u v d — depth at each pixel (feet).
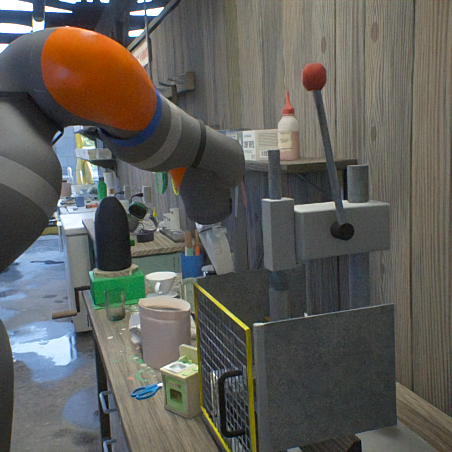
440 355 4.024
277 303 3.386
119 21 16.617
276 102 6.213
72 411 10.314
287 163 4.668
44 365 12.522
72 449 9.071
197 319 3.826
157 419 4.022
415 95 3.987
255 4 6.514
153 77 12.176
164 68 11.120
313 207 3.384
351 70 4.730
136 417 4.071
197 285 3.712
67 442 9.288
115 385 4.616
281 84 6.047
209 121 8.640
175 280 7.405
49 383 11.573
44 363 12.636
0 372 2.039
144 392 4.408
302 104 5.622
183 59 9.724
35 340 14.155
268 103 6.425
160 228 11.415
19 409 10.555
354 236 3.375
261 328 2.806
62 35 2.504
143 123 2.841
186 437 3.764
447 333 3.927
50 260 23.860
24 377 11.963
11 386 2.118
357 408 3.058
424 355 4.192
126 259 6.992
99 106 2.562
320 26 5.148
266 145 5.524
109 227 6.838
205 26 8.348
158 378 4.693
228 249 3.754
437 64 3.758
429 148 3.898
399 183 4.248
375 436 3.600
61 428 9.745
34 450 9.136
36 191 2.328
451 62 3.639
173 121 3.167
